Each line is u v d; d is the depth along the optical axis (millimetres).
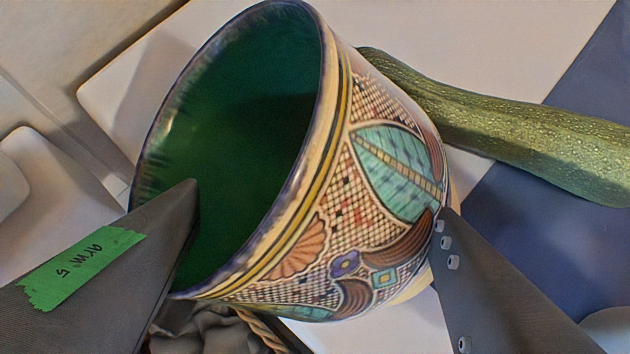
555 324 67
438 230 106
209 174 158
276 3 117
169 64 207
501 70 221
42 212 190
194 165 154
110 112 197
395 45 220
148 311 83
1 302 58
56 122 281
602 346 152
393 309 181
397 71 179
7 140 200
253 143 167
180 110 148
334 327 177
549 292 187
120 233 81
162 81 204
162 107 146
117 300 69
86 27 243
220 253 146
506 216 196
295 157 178
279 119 166
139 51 208
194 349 705
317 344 175
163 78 205
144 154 143
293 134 173
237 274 88
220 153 160
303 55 139
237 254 84
